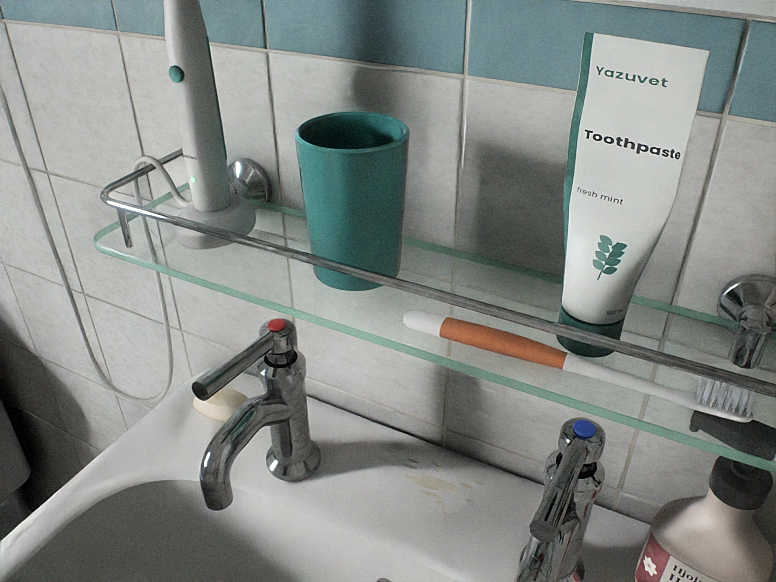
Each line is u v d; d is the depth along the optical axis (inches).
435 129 17.28
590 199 13.18
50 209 27.87
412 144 17.84
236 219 18.49
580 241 13.47
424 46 16.27
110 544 22.03
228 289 16.71
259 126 20.06
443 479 21.92
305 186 15.37
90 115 23.57
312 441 22.97
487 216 17.85
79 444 38.98
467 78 16.21
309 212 15.73
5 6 22.86
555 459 16.68
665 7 13.50
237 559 23.47
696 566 16.30
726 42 13.08
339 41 17.31
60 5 21.54
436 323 14.77
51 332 33.48
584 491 16.06
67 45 22.34
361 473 22.16
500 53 15.45
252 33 18.48
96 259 28.05
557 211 16.79
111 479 21.94
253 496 21.73
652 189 12.41
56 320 32.56
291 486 21.72
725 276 15.52
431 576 19.47
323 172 14.65
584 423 15.93
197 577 23.82
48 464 43.36
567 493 14.13
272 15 17.87
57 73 23.31
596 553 19.48
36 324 33.87
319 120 16.04
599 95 12.18
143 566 23.05
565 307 14.12
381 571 20.55
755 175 14.08
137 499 22.16
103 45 21.51
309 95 18.62
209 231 16.39
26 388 38.74
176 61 16.12
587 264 13.39
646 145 11.99
